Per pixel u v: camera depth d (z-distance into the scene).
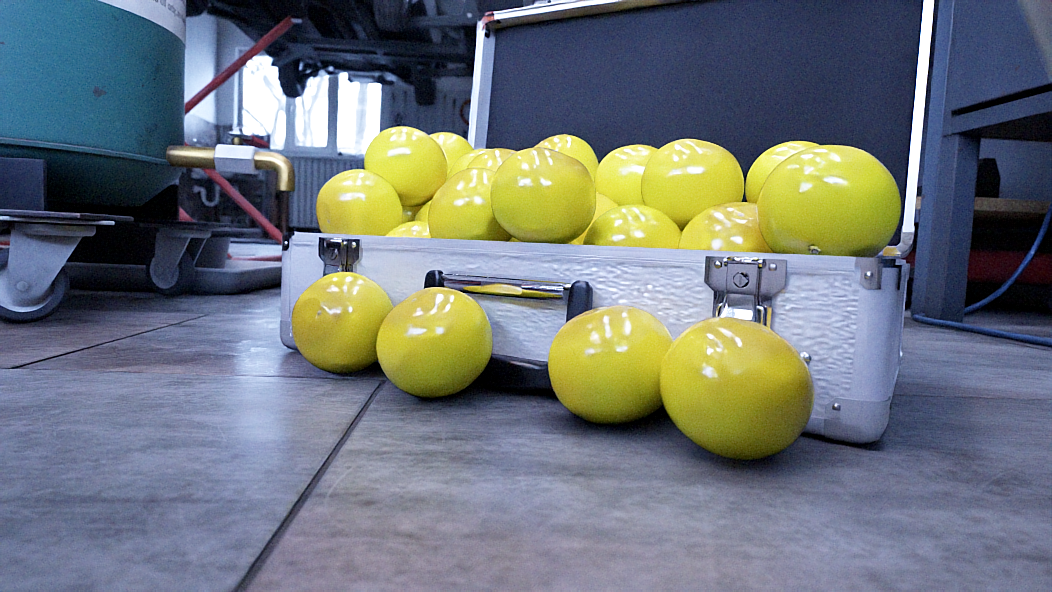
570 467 0.308
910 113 0.594
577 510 0.258
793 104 0.642
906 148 0.594
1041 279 1.321
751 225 0.414
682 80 0.697
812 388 0.319
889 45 0.604
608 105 0.736
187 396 0.406
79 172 0.723
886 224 0.354
